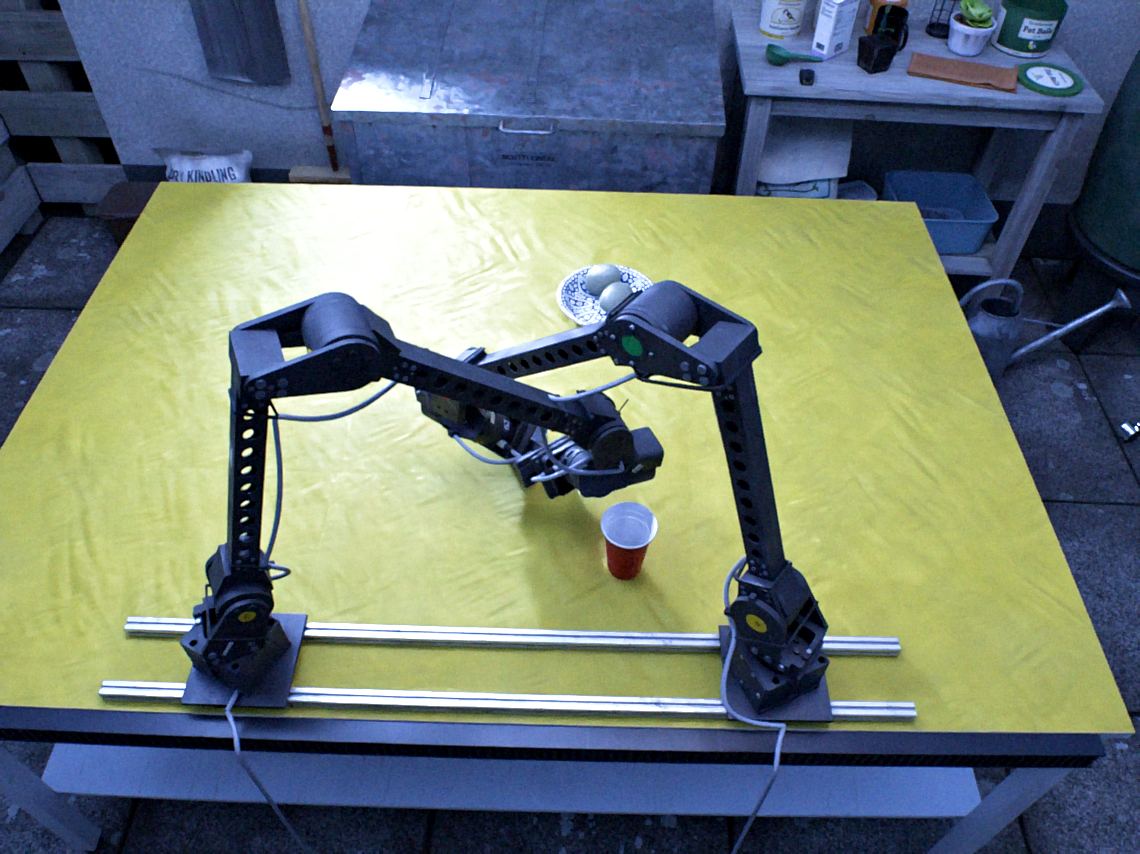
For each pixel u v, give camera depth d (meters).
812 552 1.348
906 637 1.252
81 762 1.579
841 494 1.425
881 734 1.158
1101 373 2.679
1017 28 2.289
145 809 1.748
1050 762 1.166
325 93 2.725
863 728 1.160
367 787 1.566
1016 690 1.200
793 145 2.508
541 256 1.829
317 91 2.637
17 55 2.658
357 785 1.568
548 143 2.108
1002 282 2.394
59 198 3.048
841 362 1.635
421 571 1.309
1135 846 1.739
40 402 1.520
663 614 1.270
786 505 1.407
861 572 1.325
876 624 1.266
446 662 1.211
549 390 1.568
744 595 1.064
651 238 1.880
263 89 2.721
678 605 1.280
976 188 2.713
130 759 1.586
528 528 1.366
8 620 1.234
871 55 2.203
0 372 2.571
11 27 2.591
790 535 1.368
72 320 2.732
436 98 2.072
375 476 1.428
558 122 2.048
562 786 1.577
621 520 1.286
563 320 1.695
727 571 1.321
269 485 1.410
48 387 1.545
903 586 1.310
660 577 1.312
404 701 1.150
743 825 1.760
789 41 2.357
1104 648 2.042
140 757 1.589
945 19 2.478
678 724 1.159
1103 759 1.861
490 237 1.869
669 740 1.147
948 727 1.163
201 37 2.529
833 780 1.594
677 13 2.323
